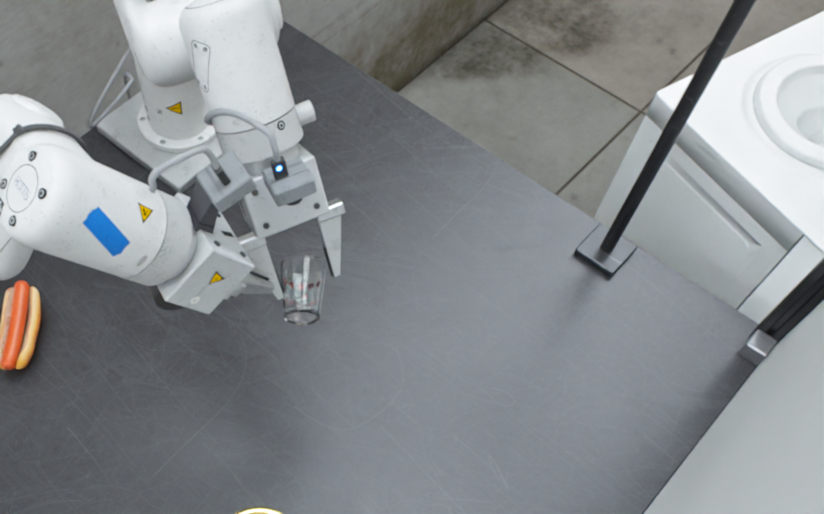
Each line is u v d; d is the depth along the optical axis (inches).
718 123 43.80
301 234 45.37
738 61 45.80
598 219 54.13
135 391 41.22
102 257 23.95
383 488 38.68
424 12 89.76
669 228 48.67
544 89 96.61
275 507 38.36
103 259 24.06
